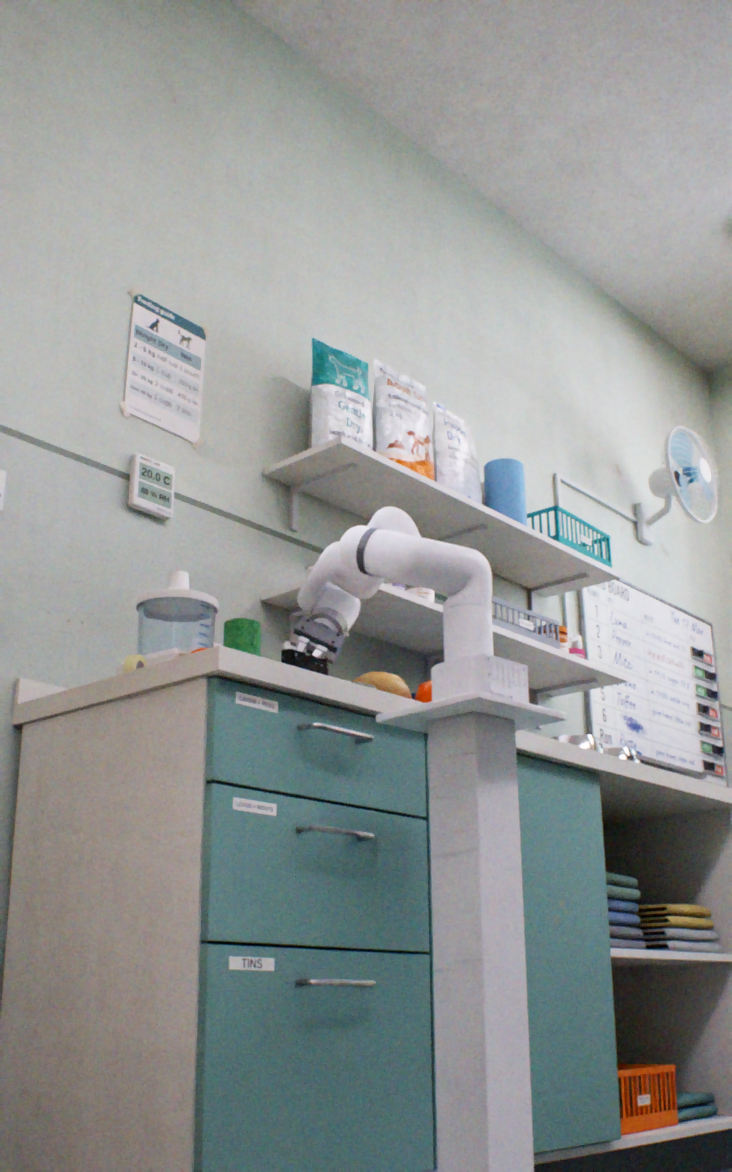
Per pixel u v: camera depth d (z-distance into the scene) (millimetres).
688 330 4698
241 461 2769
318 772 1940
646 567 4177
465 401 3544
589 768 2541
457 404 3508
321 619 2315
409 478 2829
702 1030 2969
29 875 2027
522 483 3248
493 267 3856
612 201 3942
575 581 3470
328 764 1961
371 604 2733
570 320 4177
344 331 3178
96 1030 1810
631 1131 2475
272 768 1866
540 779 2411
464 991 1757
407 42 3283
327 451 2693
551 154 3723
